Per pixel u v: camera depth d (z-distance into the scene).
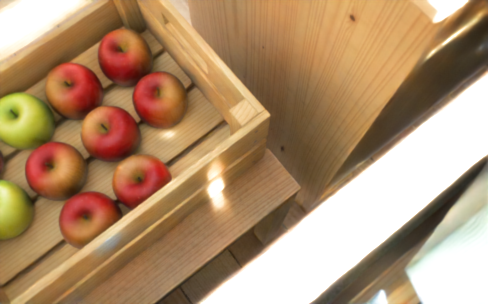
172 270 0.625
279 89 0.735
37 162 0.597
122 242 0.515
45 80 0.699
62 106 0.628
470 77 1.095
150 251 0.633
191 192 0.543
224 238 0.637
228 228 0.641
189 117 0.678
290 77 0.668
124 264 0.604
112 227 0.475
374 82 0.488
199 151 0.662
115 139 0.605
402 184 0.267
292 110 0.744
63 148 0.604
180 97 0.629
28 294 0.457
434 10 0.331
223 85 0.557
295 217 1.106
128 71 0.645
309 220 0.262
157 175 0.588
